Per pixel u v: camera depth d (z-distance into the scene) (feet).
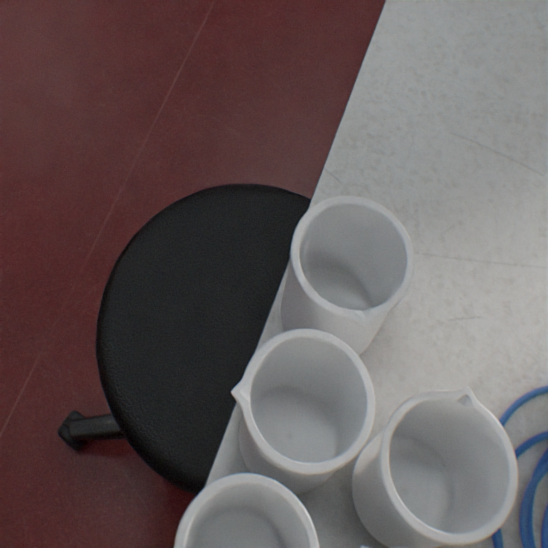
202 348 2.517
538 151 1.874
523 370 1.647
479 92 1.941
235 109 4.863
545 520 1.501
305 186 4.649
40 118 4.796
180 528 1.195
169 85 4.925
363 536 1.501
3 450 3.964
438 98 1.930
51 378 4.125
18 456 3.954
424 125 1.896
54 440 3.992
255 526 1.492
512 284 1.728
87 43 5.044
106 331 2.535
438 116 1.908
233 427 1.580
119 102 4.861
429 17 2.036
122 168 4.666
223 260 2.644
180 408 2.426
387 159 1.853
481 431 1.319
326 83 4.965
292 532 1.341
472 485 1.415
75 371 4.144
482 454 1.352
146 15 5.152
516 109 1.923
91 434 3.713
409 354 1.654
